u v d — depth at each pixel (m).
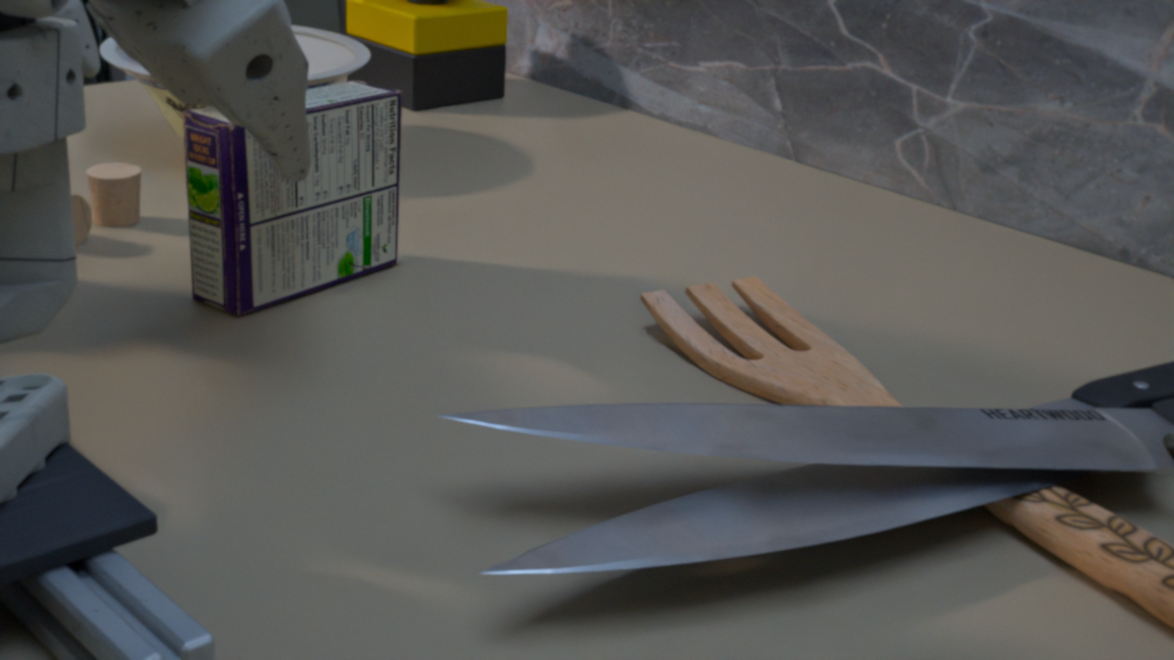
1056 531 0.413
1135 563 0.393
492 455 0.456
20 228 0.398
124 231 0.627
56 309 0.409
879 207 0.724
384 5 0.849
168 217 0.648
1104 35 0.651
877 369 0.537
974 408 0.467
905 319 0.585
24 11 0.361
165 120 0.796
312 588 0.381
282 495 0.425
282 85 0.473
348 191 0.572
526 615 0.376
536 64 0.930
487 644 0.363
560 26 0.906
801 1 0.768
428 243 0.636
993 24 0.690
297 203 0.552
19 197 0.395
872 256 0.654
